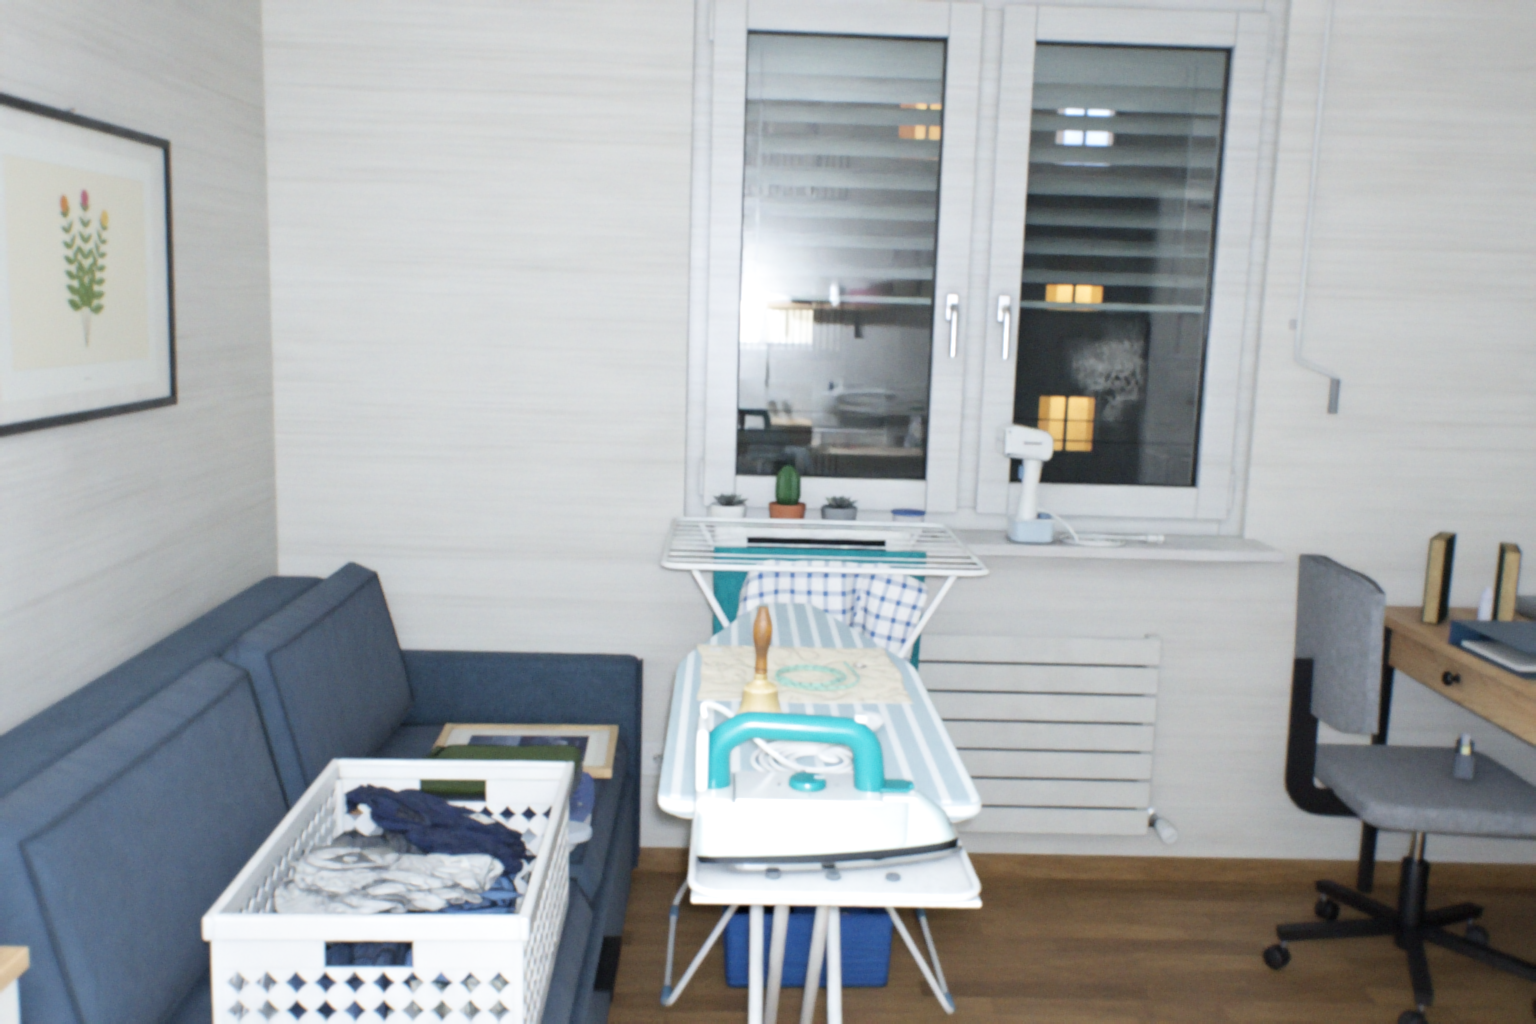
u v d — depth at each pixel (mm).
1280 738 3444
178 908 1871
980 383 3298
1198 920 3258
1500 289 3280
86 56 2269
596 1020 2446
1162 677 3409
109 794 1763
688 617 3347
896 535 3013
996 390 3282
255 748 2235
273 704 2411
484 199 3174
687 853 3432
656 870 3437
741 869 1338
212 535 2869
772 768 1584
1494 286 3278
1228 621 3391
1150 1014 2815
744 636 2226
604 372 3246
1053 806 3387
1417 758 3054
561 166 3167
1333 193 3231
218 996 1671
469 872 1831
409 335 3218
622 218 3190
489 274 3201
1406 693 3435
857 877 1343
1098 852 3478
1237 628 3395
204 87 2770
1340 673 2797
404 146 3149
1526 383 3318
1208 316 3292
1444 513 3364
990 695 3325
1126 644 3315
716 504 3224
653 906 3238
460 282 3202
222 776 2088
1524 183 3241
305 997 1678
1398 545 3373
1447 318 3287
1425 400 3317
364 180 3159
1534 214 3254
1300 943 3157
